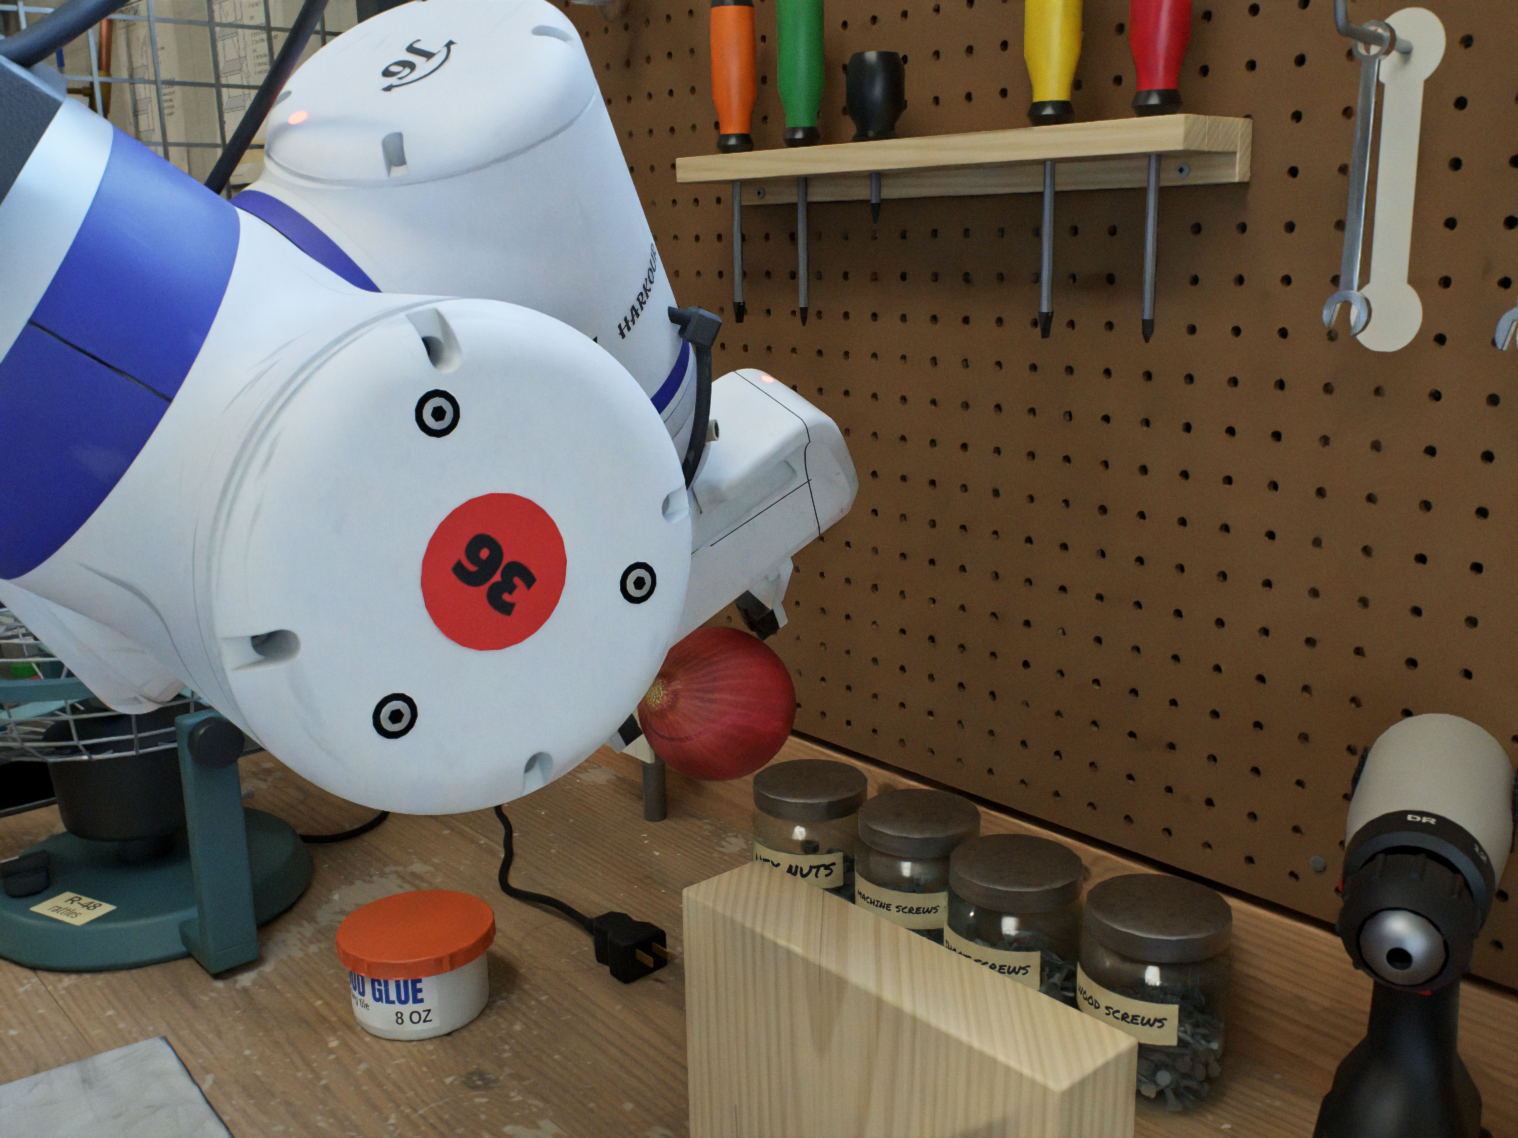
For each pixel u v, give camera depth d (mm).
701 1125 623
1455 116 617
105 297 239
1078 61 755
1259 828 749
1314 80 661
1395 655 677
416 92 405
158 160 263
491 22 422
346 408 241
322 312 266
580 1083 774
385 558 249
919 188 837
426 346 261
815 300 937
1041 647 840
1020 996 515
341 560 244
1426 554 658
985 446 848
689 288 1034
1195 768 773
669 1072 782
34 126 227
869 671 957
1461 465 639
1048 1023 497
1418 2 621
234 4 1598
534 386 261
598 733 284
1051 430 809
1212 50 697
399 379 245
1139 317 753
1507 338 579
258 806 1165
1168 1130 723
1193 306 728
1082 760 831
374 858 1062
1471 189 617
